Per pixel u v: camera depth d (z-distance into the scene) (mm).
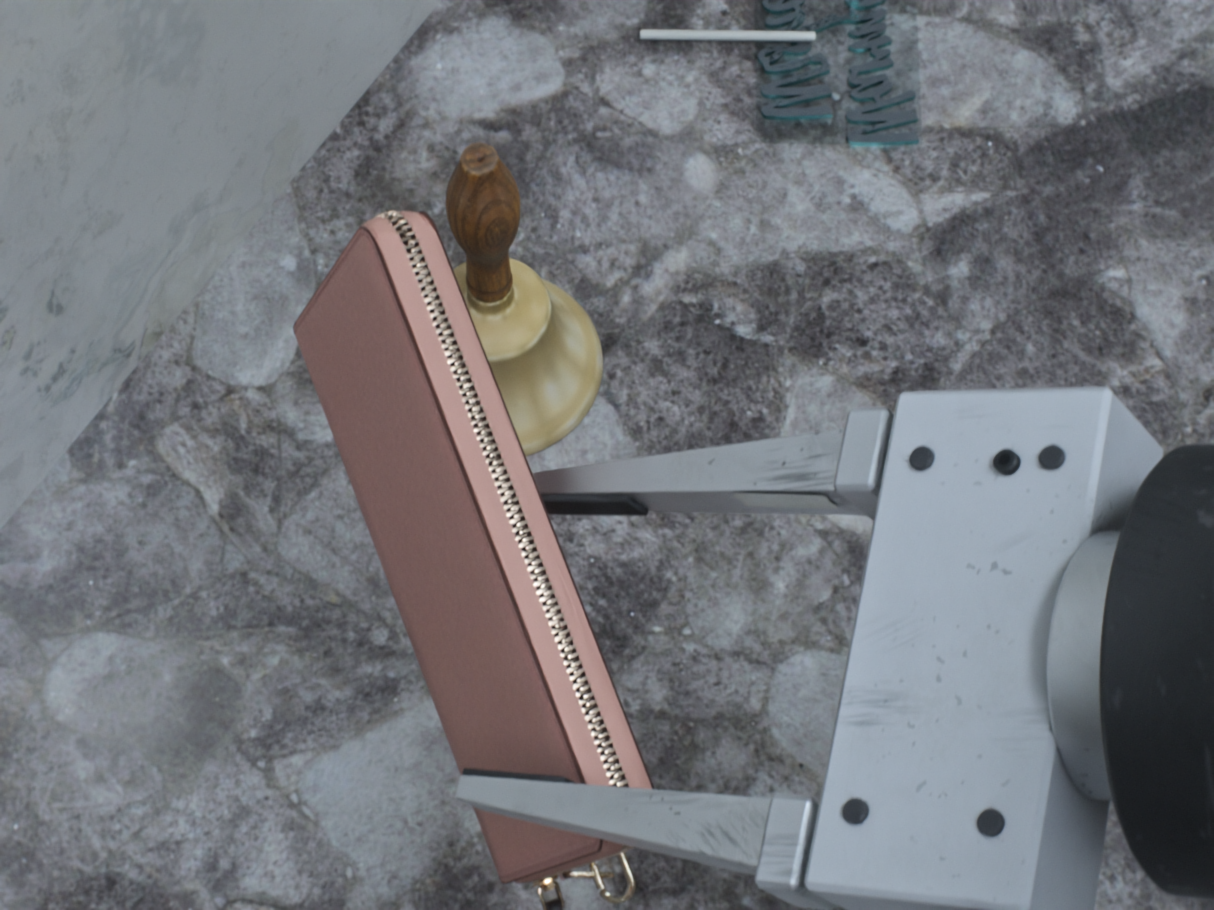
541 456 922
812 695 885
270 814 866
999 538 540
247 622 895
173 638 892
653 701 884
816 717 882
